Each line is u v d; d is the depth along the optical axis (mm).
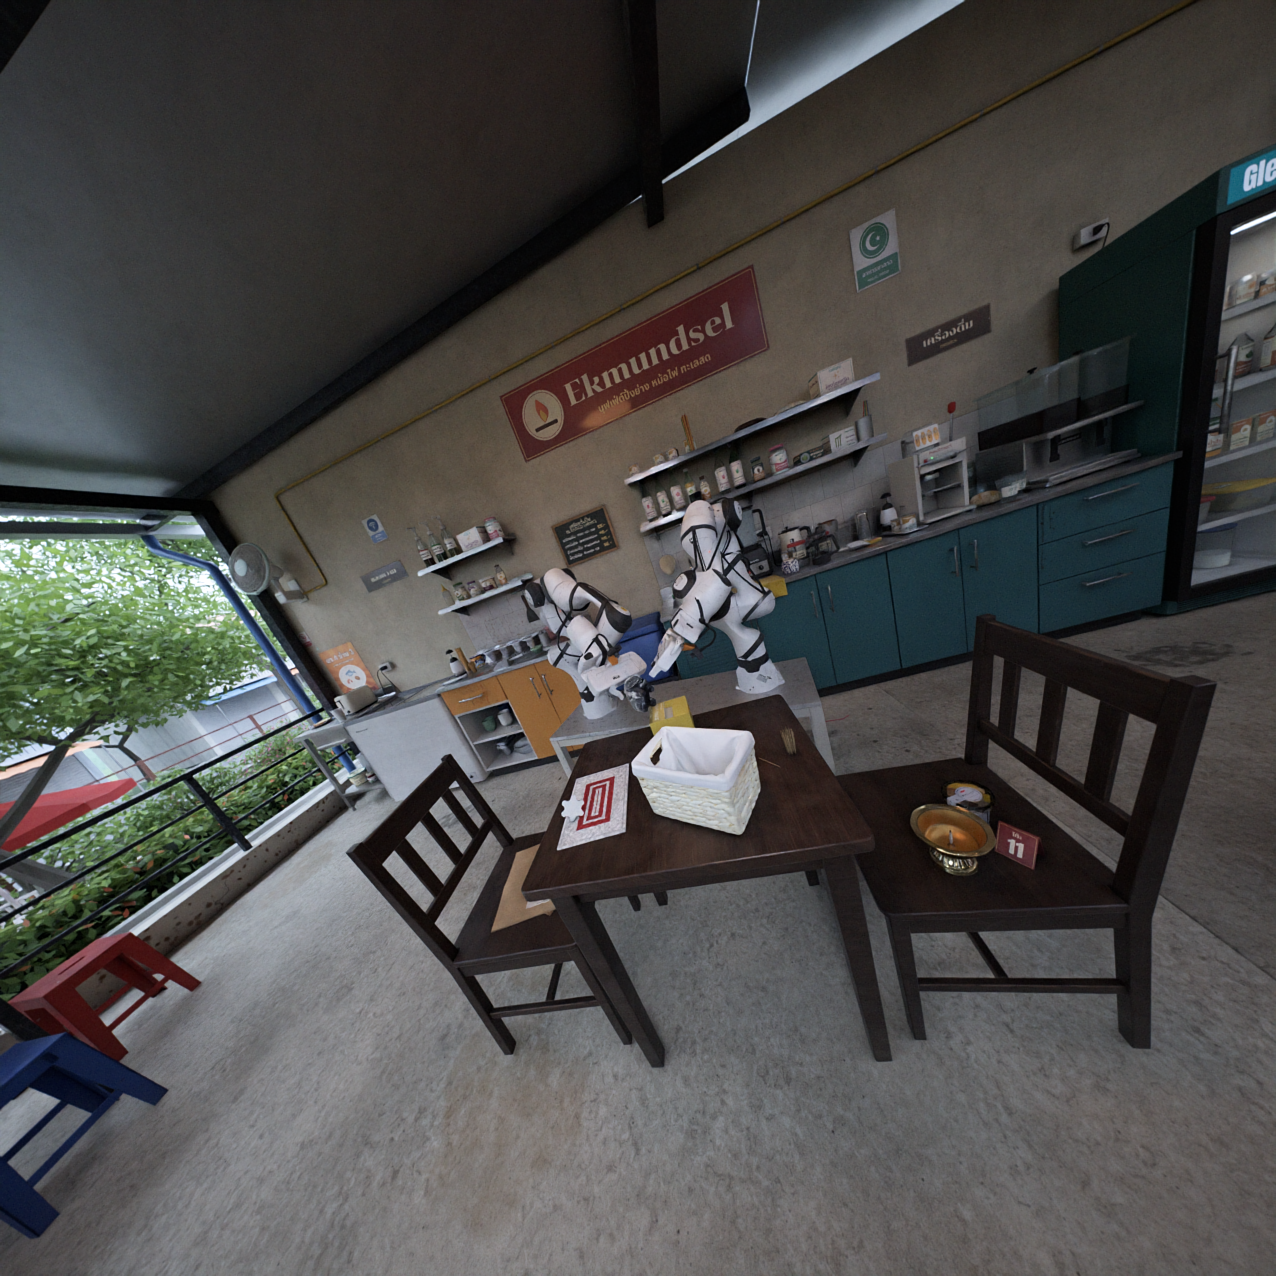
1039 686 1731
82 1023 1508
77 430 2013
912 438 2223
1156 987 785
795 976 1020
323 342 2121
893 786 983
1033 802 1238
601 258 2111
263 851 2701
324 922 1934
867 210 1912
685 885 717
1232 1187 576
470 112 1433
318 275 1768
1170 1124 640
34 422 1876
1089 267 1741
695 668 2267
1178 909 882
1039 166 1788
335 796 3273
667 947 1211
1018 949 914
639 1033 895
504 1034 1067
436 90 1337
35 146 1101
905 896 731
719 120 1794
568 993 1184
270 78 1160
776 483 2399
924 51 1709
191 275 1561
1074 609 1889
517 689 2467
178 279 1556
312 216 1540
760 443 2332
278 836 2809
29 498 2087
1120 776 1218
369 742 2781
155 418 2141
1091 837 1084
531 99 1472
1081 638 1953
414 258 1879
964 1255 598
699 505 1087
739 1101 839
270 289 1740
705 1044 952
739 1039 938
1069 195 1809
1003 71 1701
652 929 1285
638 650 2444
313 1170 990
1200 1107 645
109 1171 1164
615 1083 942
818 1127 767
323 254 1691
